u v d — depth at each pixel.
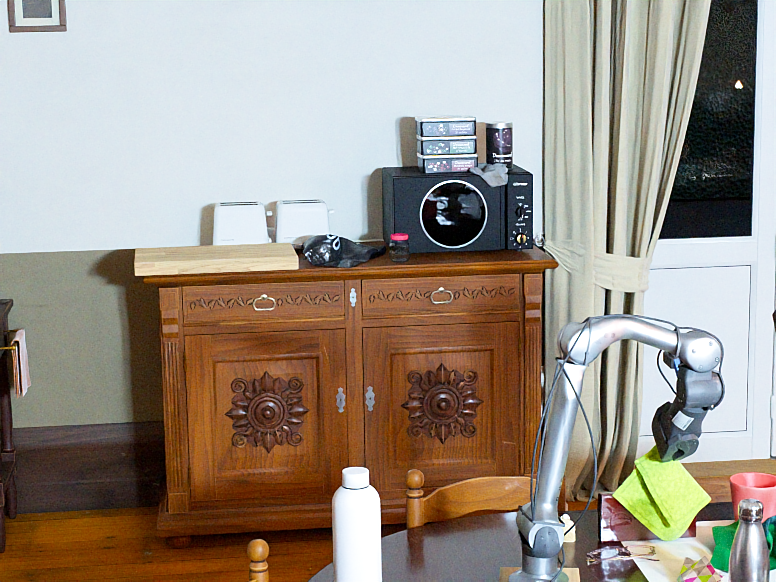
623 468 5.833
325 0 5.544
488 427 5.379
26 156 5.513
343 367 5.269
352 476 2.666
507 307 5.302
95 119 5.519
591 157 5.540
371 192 5.689
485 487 3.369
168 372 5.191
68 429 5.699
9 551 5.337
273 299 5.185
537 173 5.753
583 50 5.483
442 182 5.294
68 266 5.602
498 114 5.695
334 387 5.277
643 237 5.616
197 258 5.109
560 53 5.581
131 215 5.596
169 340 5.172
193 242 5.642
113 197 5.577
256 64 5.554
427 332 5.283
